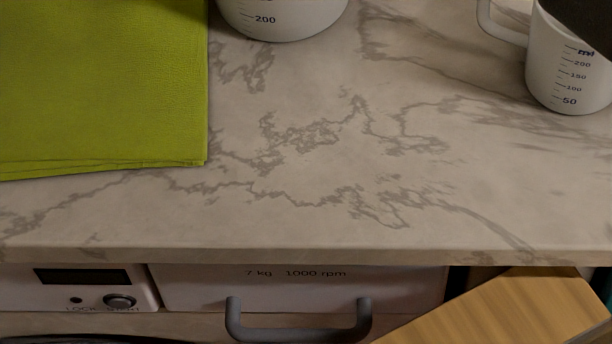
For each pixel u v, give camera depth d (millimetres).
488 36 708
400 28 715
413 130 672
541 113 674
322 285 748
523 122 671
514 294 687
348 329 754
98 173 665
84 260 659
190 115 678
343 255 641
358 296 764
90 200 655
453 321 679
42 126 676
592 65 613
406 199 646
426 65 698
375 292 756
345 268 720
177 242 638
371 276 731
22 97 690
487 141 665
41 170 664
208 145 672
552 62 628
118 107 682
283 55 707
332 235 635
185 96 686
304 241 634
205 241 637
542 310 680
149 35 707
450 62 698
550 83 647
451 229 634
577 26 140
